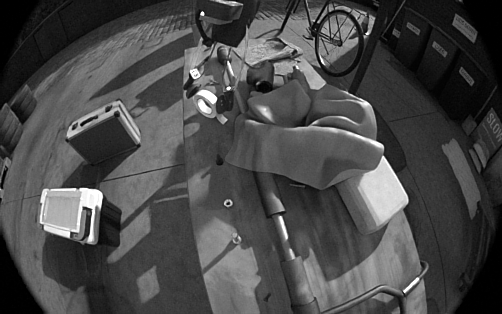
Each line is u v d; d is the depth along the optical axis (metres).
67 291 0.485
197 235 0.262
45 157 1.045
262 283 0.223
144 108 1.309
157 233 0.815
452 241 0.640
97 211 0.626
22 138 1.222
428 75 1.561
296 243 0.256
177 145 1.110
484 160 0.796
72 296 0.480
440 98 1.471
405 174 0.986
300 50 0.537
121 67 1.762
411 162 1.037
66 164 1.014
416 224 0.784
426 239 0.714
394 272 0.207
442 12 0.993
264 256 0.246
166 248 0.776
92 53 2.374
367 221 0.226
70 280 0.544
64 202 0.598
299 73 0.437
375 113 1.288
